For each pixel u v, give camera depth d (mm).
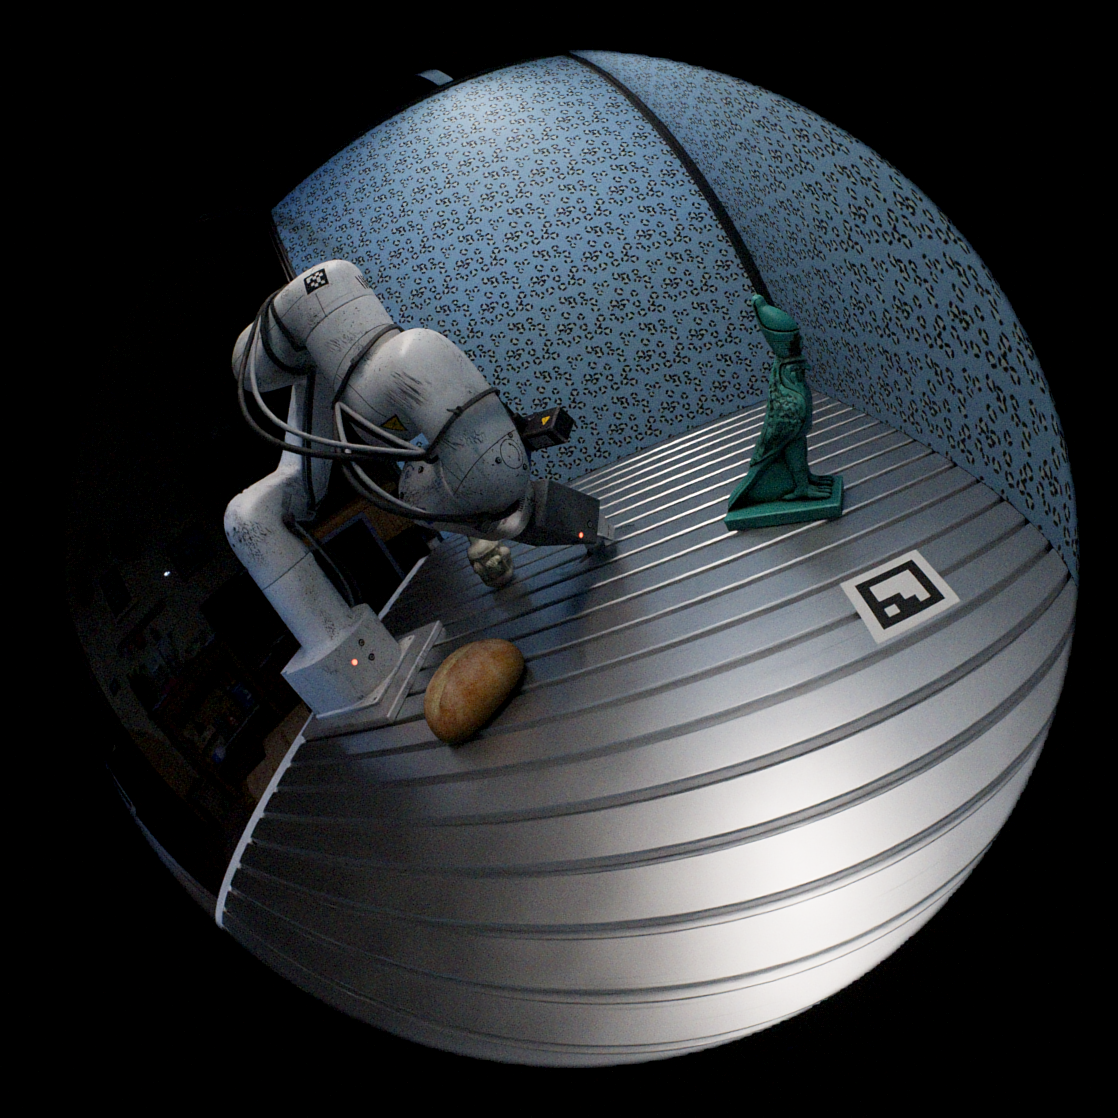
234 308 3600
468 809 298
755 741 242
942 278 203
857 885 132
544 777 297
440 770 350
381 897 242
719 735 260
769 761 233
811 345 619
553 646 438
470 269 727
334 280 302
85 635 1413
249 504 421
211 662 2326
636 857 217
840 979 81
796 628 301
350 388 336
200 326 2912
